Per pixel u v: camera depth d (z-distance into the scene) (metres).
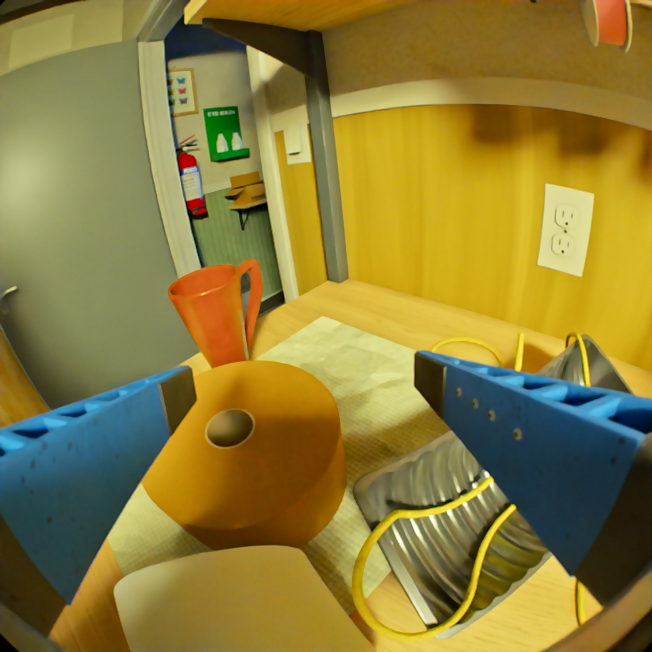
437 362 0.091
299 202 0.609
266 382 0.255
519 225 0.340
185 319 0.274
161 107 1.089
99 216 1.041
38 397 1.188
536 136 0.264
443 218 0.417
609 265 0.265
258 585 0.086
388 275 0.542
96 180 0.969
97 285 1.127
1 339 0.950
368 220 0.515
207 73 1.429
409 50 0.305
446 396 0.085
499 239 0.370
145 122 1.064
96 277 1.113
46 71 0.517
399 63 0.328
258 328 0.479
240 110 1.731
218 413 0.226
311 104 0.429
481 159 0.333
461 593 0.126
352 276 0.605
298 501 0.157
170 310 1.474
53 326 0.982
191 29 1.170
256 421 0.217
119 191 1.077
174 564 0.083
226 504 0.155
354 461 0.255
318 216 0.592
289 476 0.173
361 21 0.313
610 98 0.162
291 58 0.356
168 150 1.220
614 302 0.275
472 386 0.069
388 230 0.497
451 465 0.201
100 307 1.164
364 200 0.500
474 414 0.068
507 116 0.276
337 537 0.191
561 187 0.273
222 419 0.229
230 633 0.060
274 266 2.425
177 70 1.261
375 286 0.568
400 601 0.138
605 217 0.245
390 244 0.507
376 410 0.307
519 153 0.292
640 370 0.260
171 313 1.483
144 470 0.061
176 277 1.452
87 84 0.719
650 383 0.235
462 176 0.364
